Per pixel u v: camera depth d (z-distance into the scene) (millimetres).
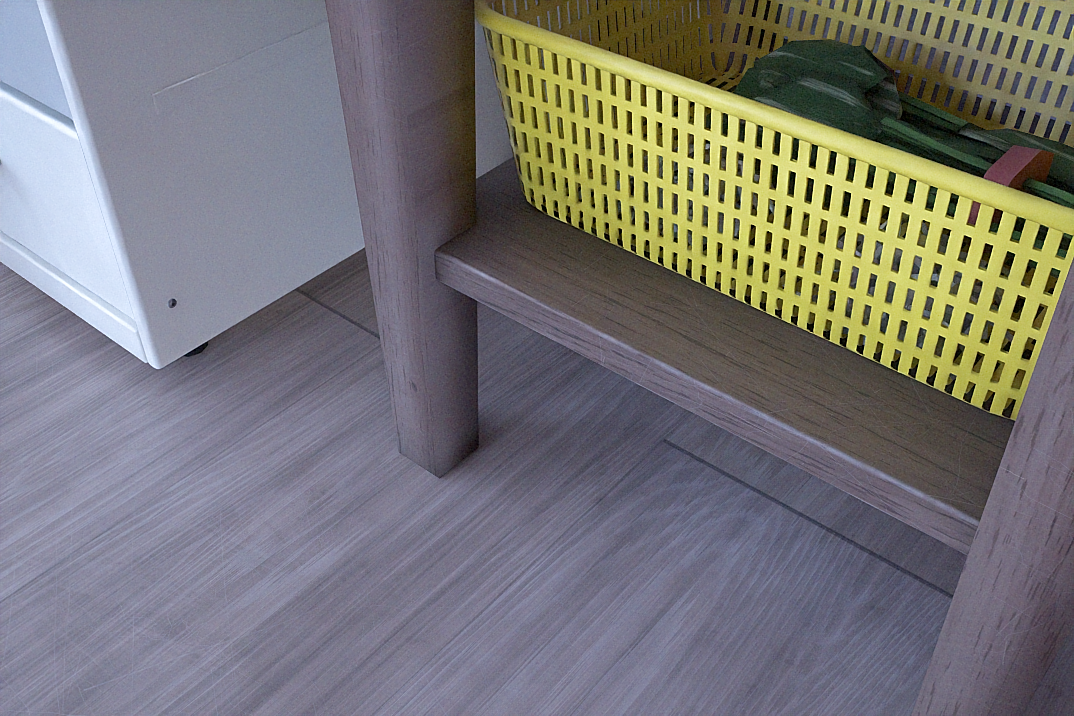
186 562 550
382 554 554
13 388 652
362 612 527
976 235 365
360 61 446
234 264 642
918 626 520
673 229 467
